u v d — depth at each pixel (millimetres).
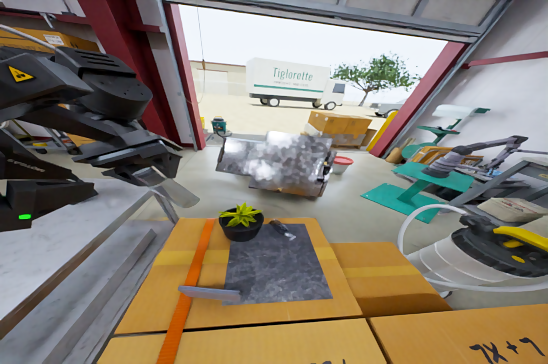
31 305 379
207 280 403
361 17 1715
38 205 128
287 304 370
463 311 385
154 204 1534
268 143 1445
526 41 1746
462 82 2264
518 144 1363
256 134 4241
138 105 205
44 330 541
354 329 340
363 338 328
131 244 847
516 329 361
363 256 790
